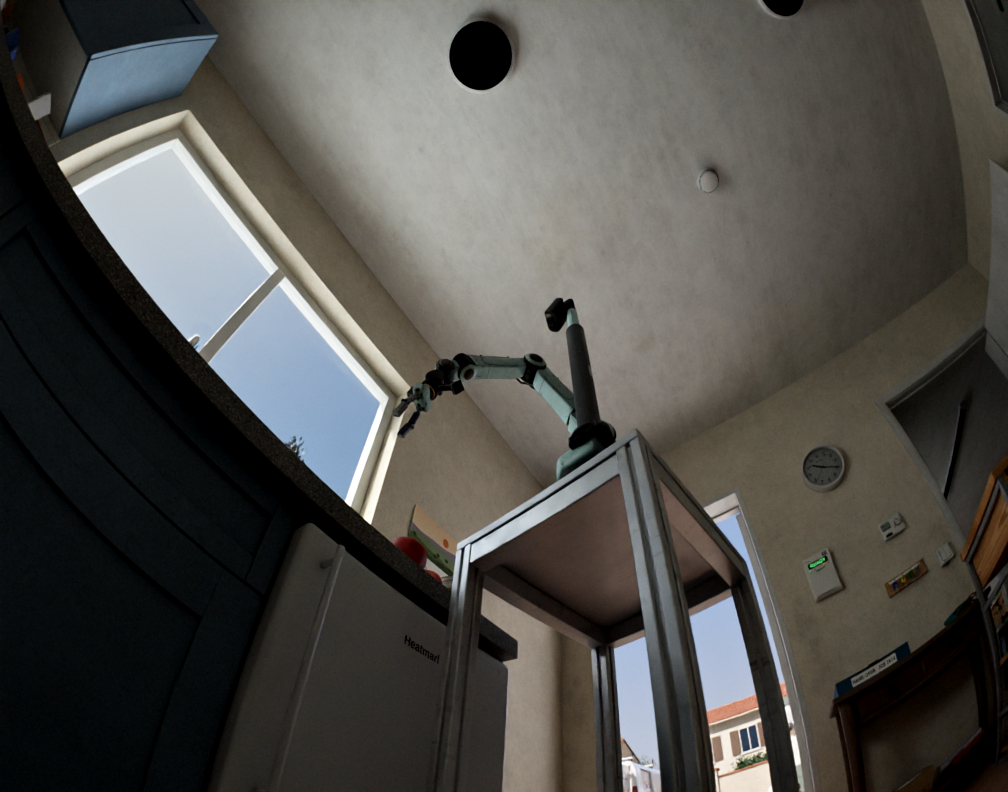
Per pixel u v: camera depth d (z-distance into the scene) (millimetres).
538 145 1834
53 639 250
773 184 1783
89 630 296
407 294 2295
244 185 1605
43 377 338
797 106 1556
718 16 1415
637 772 5945
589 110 1727
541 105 1735
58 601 276
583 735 1854
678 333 2288
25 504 278
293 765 391
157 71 1092
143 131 1211
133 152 1207
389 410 2068
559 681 2128
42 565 274
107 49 750
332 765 432
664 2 1426
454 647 602
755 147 1704
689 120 1691
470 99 1743
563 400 1068
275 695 423
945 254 1738
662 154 1793
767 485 2116
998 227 1065
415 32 1590
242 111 1732
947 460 2667
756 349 2291
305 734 427
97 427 392
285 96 1746
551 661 2152
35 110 358
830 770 1008
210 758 353
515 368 1140
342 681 512
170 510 445
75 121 841
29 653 211
